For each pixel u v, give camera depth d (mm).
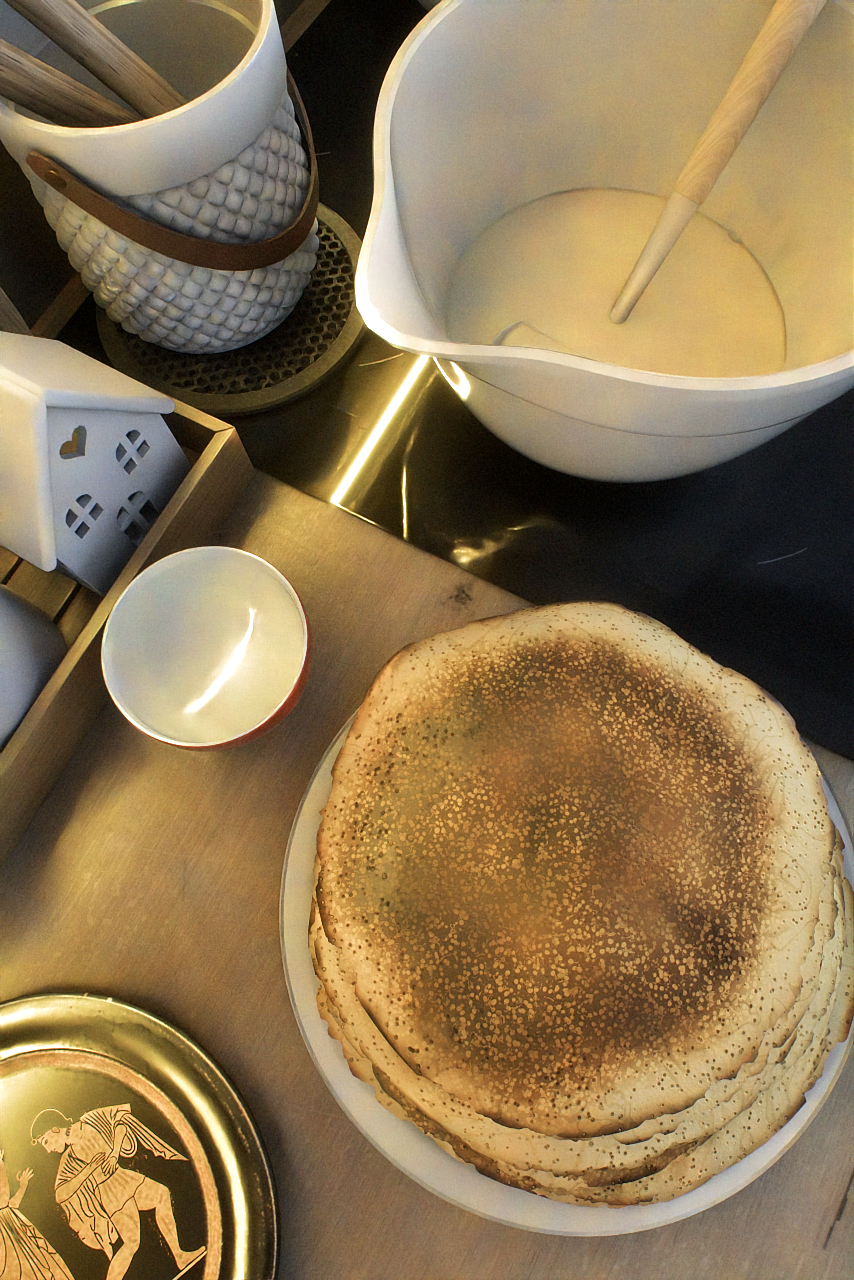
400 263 272
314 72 478
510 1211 287
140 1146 299
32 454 268
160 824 350
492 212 385
